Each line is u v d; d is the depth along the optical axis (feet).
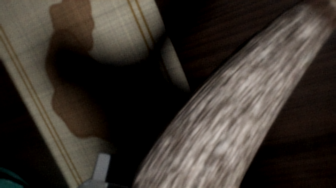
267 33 0.359
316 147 1.108
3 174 1.684
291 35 0.348
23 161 1.669
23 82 1.466
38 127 1.535
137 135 1.351
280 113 1.109
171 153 0.383
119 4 1.169
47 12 1.290
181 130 0.379
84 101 1.385
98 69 1.302
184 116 0.382
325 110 1.054
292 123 1.107
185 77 1.180
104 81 1.313
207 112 0.365
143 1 1.133
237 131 0.358
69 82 1.377
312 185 1.162
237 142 0.359
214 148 0.363
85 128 1.438
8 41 1.411
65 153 1.534
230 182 0.375
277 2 0.990
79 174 1.552
